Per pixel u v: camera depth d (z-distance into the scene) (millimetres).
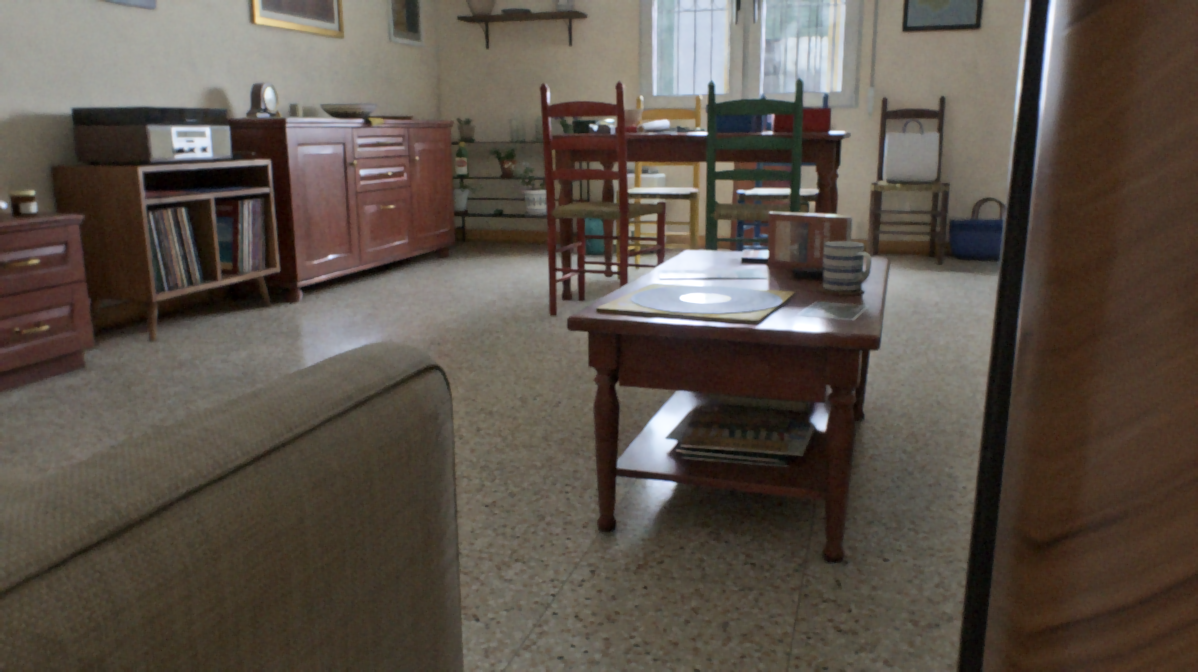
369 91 5579
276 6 4663
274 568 563
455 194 5943
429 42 6279
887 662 1366
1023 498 74
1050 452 69
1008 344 87
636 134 3971
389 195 4979
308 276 4305
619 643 1422
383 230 4941
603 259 5630
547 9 6113
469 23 6289
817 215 2188
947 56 5473
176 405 2679
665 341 1701
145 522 478
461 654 848
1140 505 66
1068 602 72
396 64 5870
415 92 6130
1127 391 64
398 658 722
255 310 4099
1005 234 84
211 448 544
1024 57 78
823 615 1499
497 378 2946
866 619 1486
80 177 3410
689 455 1854
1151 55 57
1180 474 64
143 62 3862
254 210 4013
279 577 569
